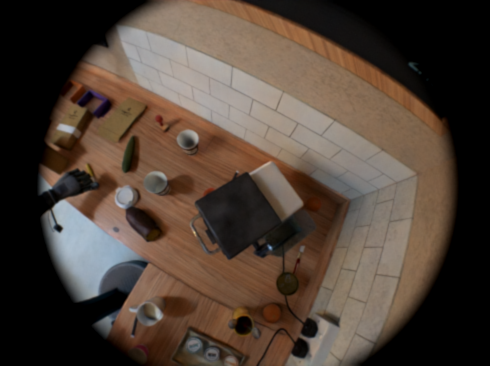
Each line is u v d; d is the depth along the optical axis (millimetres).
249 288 648
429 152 381
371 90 347
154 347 541
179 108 751
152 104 815
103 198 664
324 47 303
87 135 727
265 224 466
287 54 372
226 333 591
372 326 343
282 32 314
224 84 529
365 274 455
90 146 715
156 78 653
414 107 302
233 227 453
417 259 339
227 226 451
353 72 315
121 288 1135
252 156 806
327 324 429
